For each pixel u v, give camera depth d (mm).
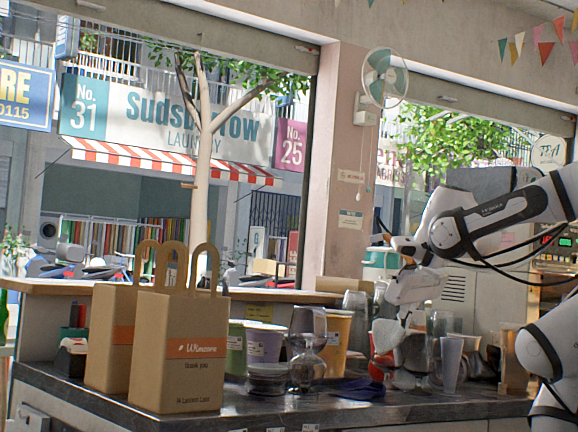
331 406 1623
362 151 5478
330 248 5315
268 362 1809
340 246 5365
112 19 4647
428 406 1753
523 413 1939
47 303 1951
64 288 1926
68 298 1980
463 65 6060
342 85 5372
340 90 5362
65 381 1692
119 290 1587
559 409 1554
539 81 6583
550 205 1599
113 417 1507
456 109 6343
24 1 4387
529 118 6852
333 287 2599
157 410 1427
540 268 2359
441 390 1961
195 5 4853
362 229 5479
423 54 5815
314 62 5506
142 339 1488
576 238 2457
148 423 1403
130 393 1498
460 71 6042
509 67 6367
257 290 2386
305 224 5551
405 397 1810
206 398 1483
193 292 1462
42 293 1896
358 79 5455
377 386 1849
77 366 1736
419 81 6094
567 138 7271
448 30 5964
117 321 1585
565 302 1565
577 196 1581
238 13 4939
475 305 2464
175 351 1439
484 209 1655
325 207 5318
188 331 1456
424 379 1913
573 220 1617
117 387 1585
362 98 5393
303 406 1598
